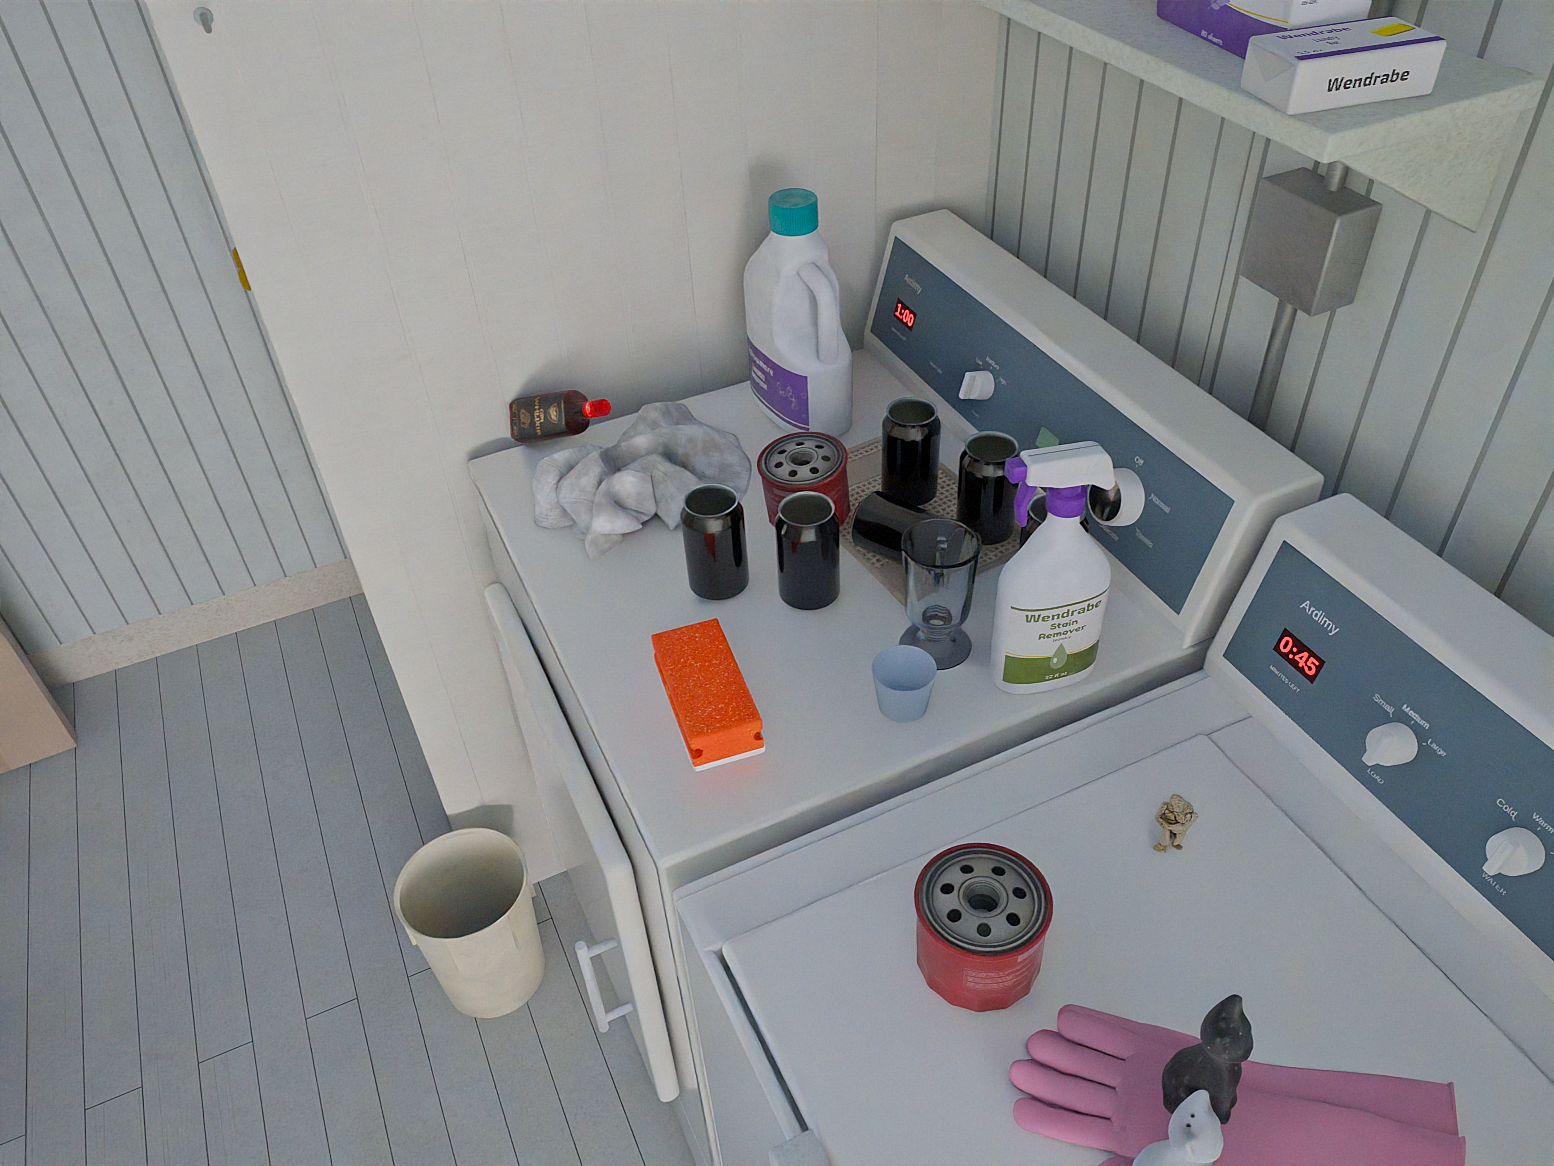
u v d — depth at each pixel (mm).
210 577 2527
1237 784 1049
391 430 1461
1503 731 907
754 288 1429
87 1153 1775
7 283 2033
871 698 1162
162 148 2013
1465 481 1078
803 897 996
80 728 2427
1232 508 1114
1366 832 1022
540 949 1936
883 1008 903
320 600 2674
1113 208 1406
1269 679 1095
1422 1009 886
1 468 2209
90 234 2043
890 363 1597
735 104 1405
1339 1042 869
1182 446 1162
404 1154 1756
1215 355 1326
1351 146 796
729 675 1130
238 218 1243
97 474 2293
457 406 1481
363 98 1226
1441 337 1054
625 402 1585
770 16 1360
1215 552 1138
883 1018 897
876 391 1574
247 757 2350
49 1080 1863
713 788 1086
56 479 2265
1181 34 945
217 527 2466
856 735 1127
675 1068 1505
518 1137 1768
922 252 1506
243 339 2261
